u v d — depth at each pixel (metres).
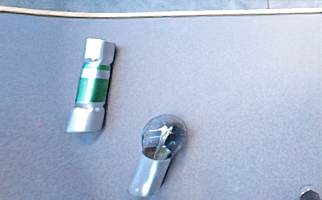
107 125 0.140
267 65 0.146
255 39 0.147
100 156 0.138
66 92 0.141
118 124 0.140
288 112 0.143
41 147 0.138
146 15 0.148
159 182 0.127
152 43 0.146
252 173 0.139
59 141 0.139
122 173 0.137
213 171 0.139
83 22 0.146
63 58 0.143
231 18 0.148
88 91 0.129
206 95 0.143
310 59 0.147
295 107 0.144
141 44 0.145
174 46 0.146
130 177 0.137
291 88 0.145
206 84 0.144
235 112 0.142
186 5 0.928
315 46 0.148
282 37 0.148
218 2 0.933
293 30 0.149
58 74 0.142
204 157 0.139
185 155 0.139
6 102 0.140
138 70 0.144
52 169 0.137
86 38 0.145
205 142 0.140
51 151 0.138
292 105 0.144
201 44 0.146
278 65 0.146
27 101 0.141
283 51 0.147
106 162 0.138
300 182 0.139
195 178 0.138
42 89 0.141
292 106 0.144
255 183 0.138
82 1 0.919
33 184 0.136
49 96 0.141
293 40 0.148
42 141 0.138
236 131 0.141
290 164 0.140
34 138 0.139
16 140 0.139
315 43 0.148
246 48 0.147
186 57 0.145
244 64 0.146
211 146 0.140
